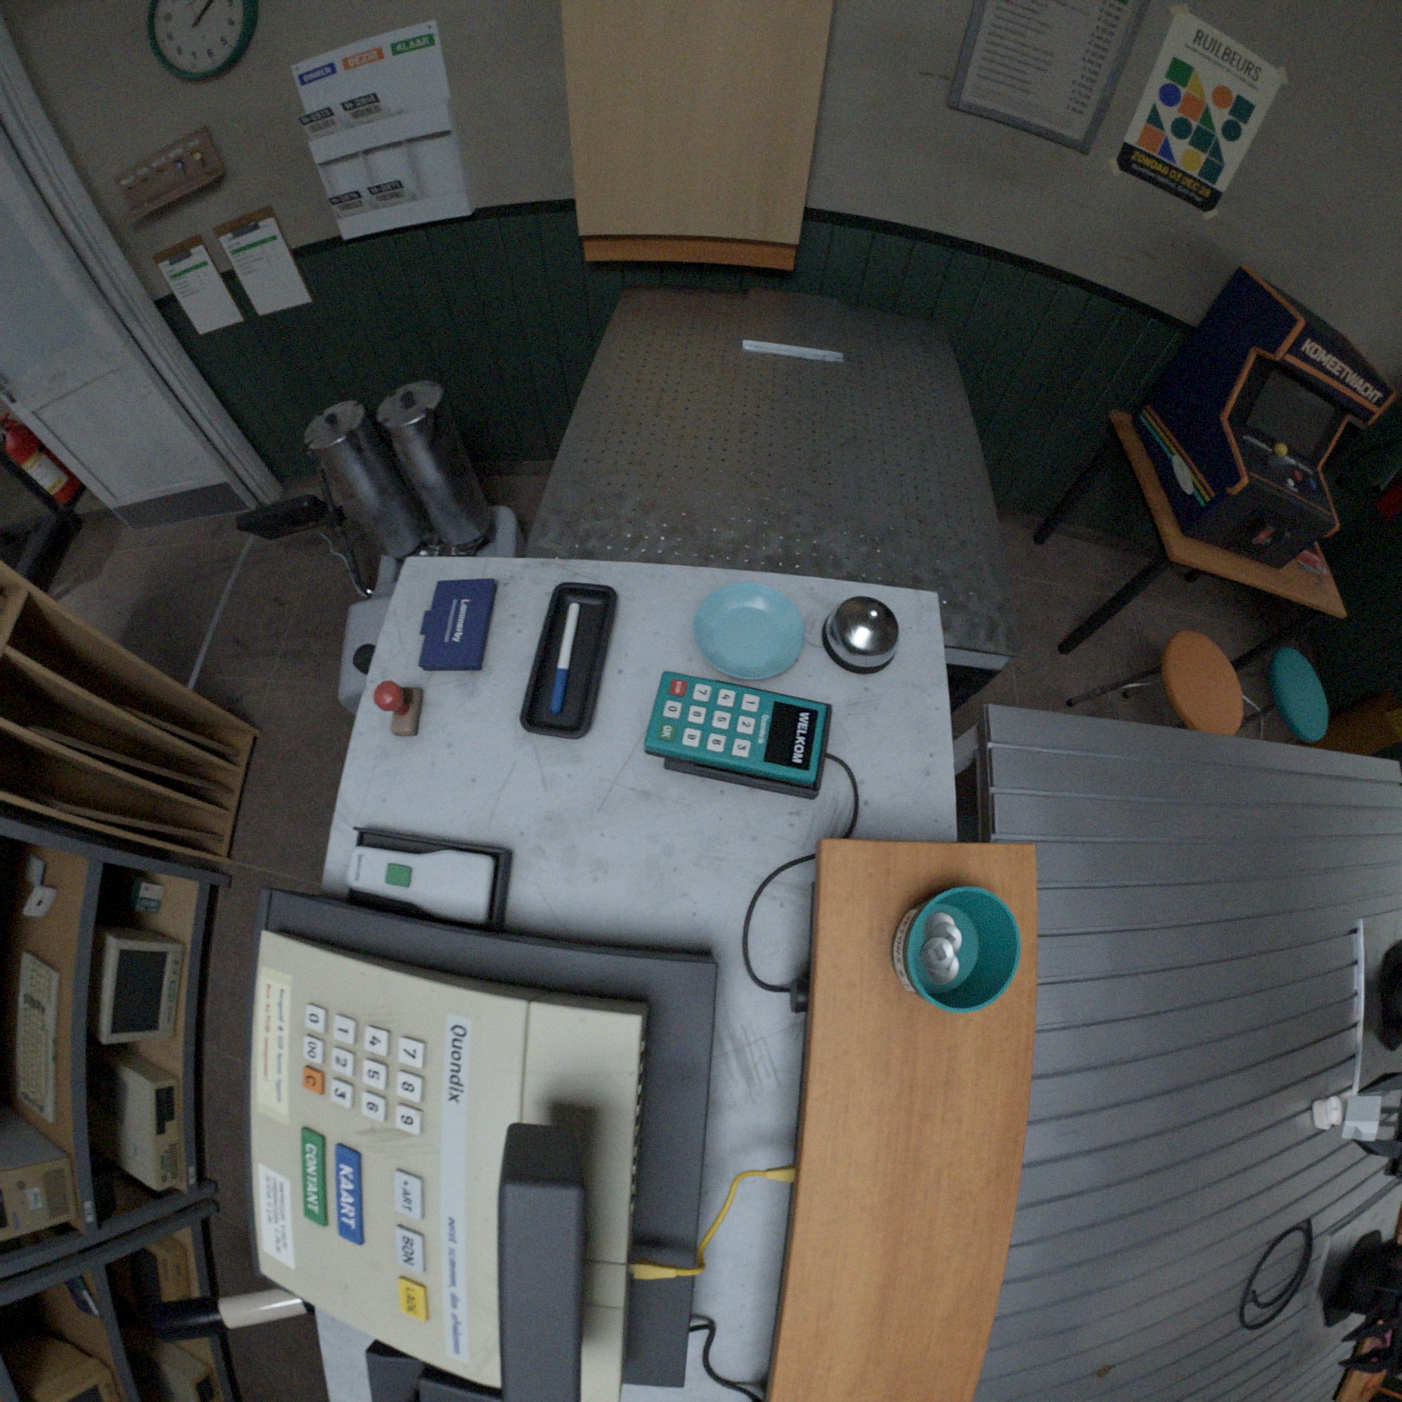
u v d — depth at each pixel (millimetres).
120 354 968
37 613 707
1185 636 1212
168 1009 1016
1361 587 1429
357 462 1075
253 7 318
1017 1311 411
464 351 1359
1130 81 482
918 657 629
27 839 633
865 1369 251
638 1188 346
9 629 581
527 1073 321
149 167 552
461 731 577
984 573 835
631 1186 304
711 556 824
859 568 823
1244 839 642
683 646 621
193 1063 1038
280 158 693
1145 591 1830
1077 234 863
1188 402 1027
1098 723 684
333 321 1189
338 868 518
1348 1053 492
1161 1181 458
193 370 1195
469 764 566
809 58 589
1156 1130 497
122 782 1055
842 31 558
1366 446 951
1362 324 689
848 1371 251
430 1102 312
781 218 920
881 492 881
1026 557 1835
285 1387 696
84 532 1802
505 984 394
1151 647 1740
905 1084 343
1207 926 585
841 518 856
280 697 1541
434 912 475
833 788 573
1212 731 1121
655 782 568
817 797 569
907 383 996
